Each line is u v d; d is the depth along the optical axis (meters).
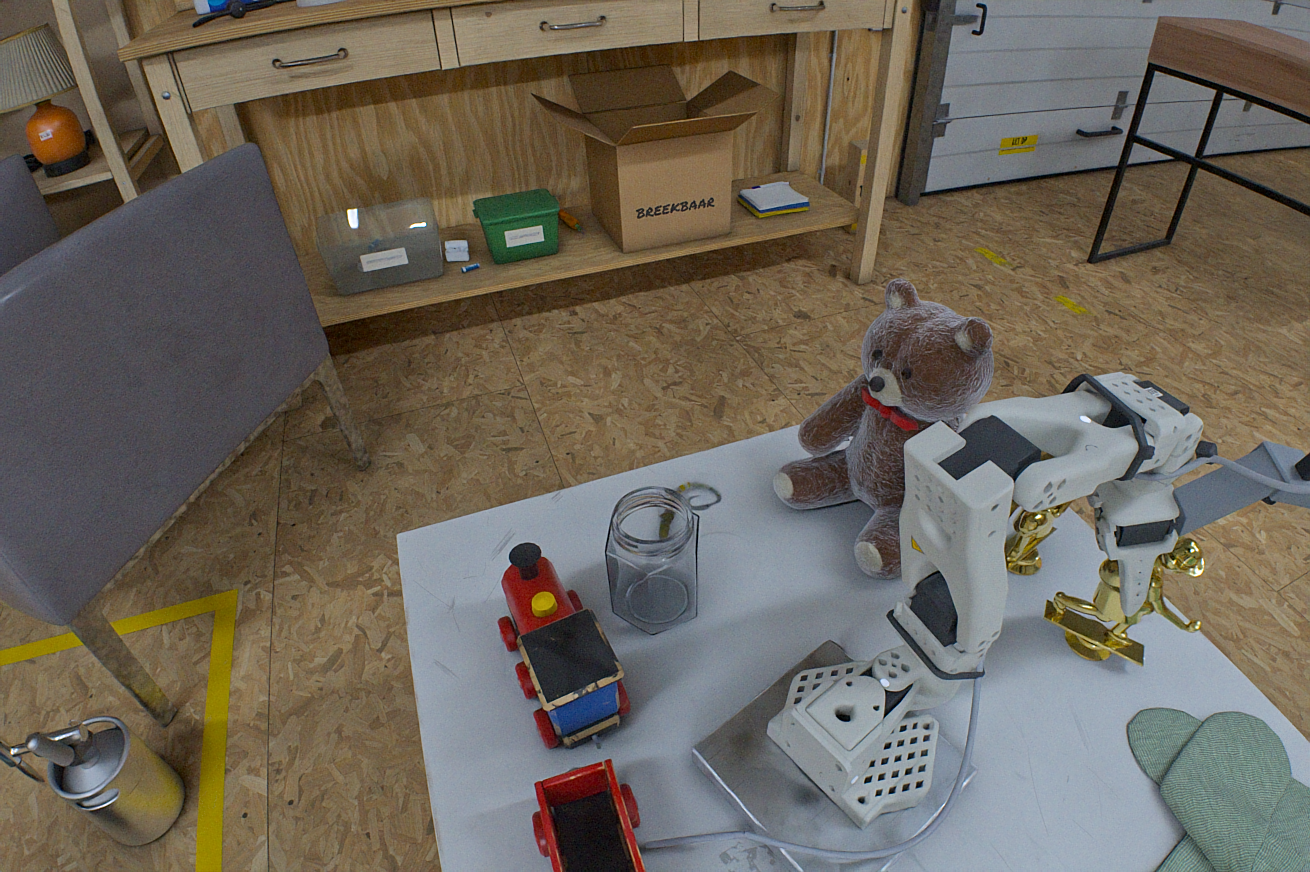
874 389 0.532
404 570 0.606
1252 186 1.699
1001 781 0.452
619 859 0.400
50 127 1.332
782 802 0.432
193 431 1.047
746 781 0.443
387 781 1.005
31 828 0.904
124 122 1.638
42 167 1.477
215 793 0.979
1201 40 1.688
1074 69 2.594
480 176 2.108
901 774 0.426
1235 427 1.595
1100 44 2.565
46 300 0.785
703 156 1.819
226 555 1.352
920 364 0.512
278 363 1.218
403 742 1.054
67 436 0.834
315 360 1.320
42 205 1.272
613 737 0.486
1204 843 0.394
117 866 0.881
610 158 1.793
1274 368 1.788
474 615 0.569
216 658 1.165
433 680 0.523
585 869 0.395
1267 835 0.392
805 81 2.211
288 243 1.207
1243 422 1.609
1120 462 0.338
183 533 1.398
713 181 1.872
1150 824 0.421
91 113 1.304
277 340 1.207
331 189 1.968
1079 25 2.479
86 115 1.589
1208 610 1.196
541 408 1.705
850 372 1.797
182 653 1.172
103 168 1.405
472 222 2.184
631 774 0.466
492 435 1.629
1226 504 0.387
